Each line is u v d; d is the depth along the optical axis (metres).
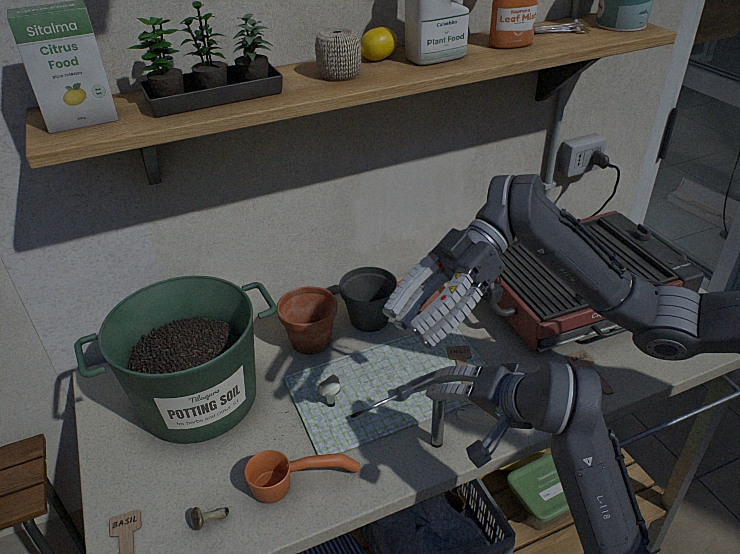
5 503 1.196
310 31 1.104
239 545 0.966
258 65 0.976
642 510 1.691
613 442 0.786
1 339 1.189
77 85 0.884
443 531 1.583
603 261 0.940
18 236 1.095
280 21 1.074
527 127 1.428
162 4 0.985
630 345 1.291
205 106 0.960
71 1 0.868
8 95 0.968
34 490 1.217
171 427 1.085
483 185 1.471
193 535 0.982
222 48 1.059
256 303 1.391
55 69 0.861
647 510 1.690
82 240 1.146
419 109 1.285
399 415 1.156
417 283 0.897
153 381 0.994
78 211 1.114
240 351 1.057
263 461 1.050
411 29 1.065
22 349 1.219
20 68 0.955
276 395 1.209
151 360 1.116
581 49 1.135
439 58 1.087
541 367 0.803
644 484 1.754
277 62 1.111
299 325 1.220
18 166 1.031
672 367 1.238
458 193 1.454
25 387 1.269
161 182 1.146
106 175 1.098
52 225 1.108
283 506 1.018
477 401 0.862
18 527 1.471
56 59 0.855
